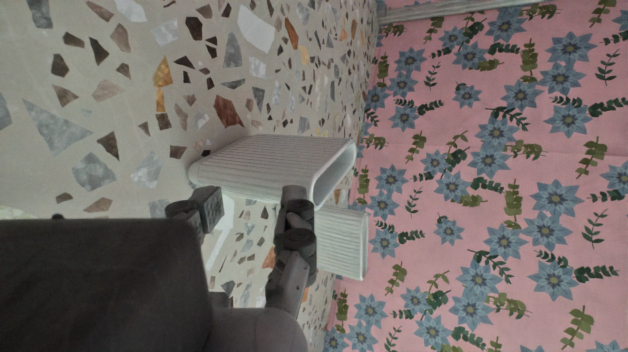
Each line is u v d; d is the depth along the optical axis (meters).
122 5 0.151
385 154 0.548
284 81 0.301
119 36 0.152
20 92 0.120
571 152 0.424
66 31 0.131
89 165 0.146
